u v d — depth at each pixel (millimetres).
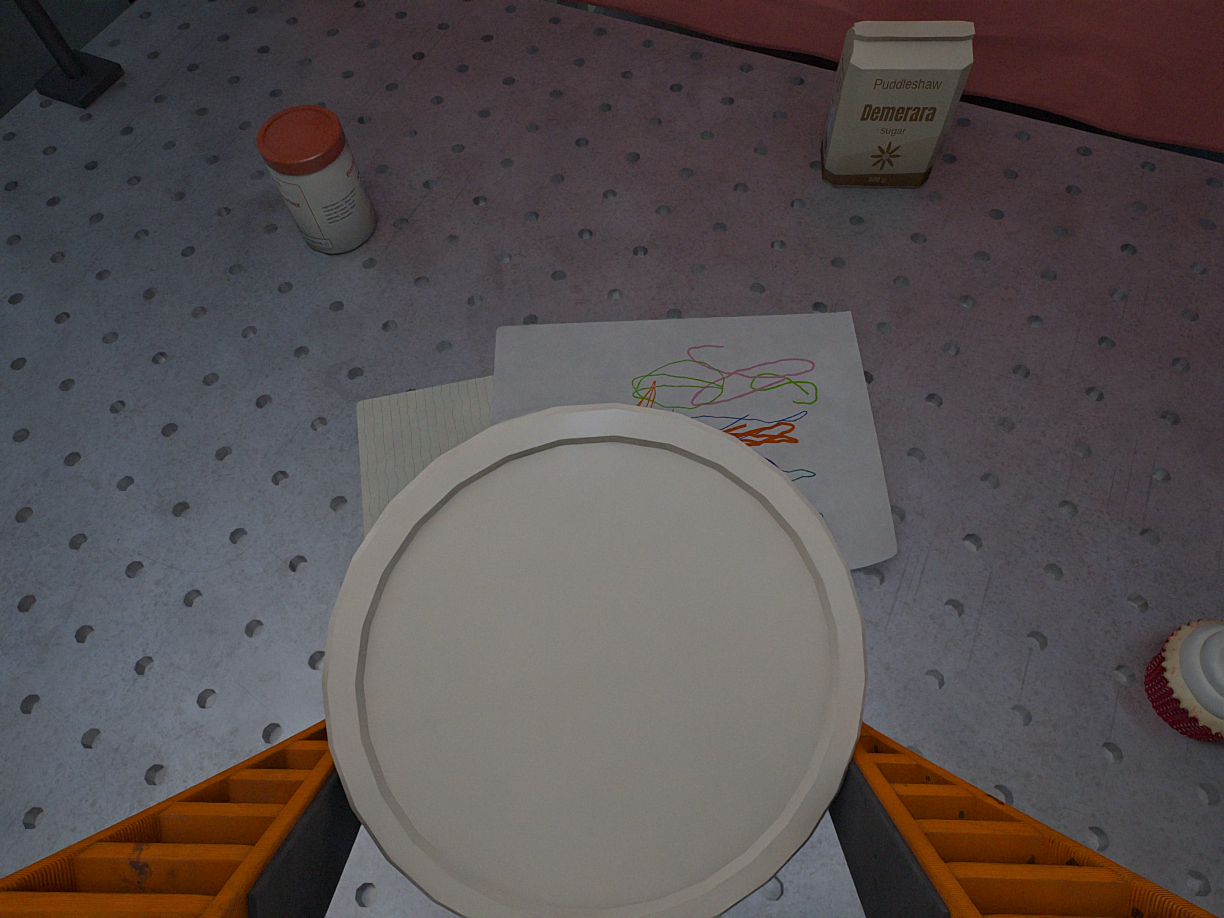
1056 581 546
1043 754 496
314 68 840
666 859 132
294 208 676
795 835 133
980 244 687
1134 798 482
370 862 486
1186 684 472
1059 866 105
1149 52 677
